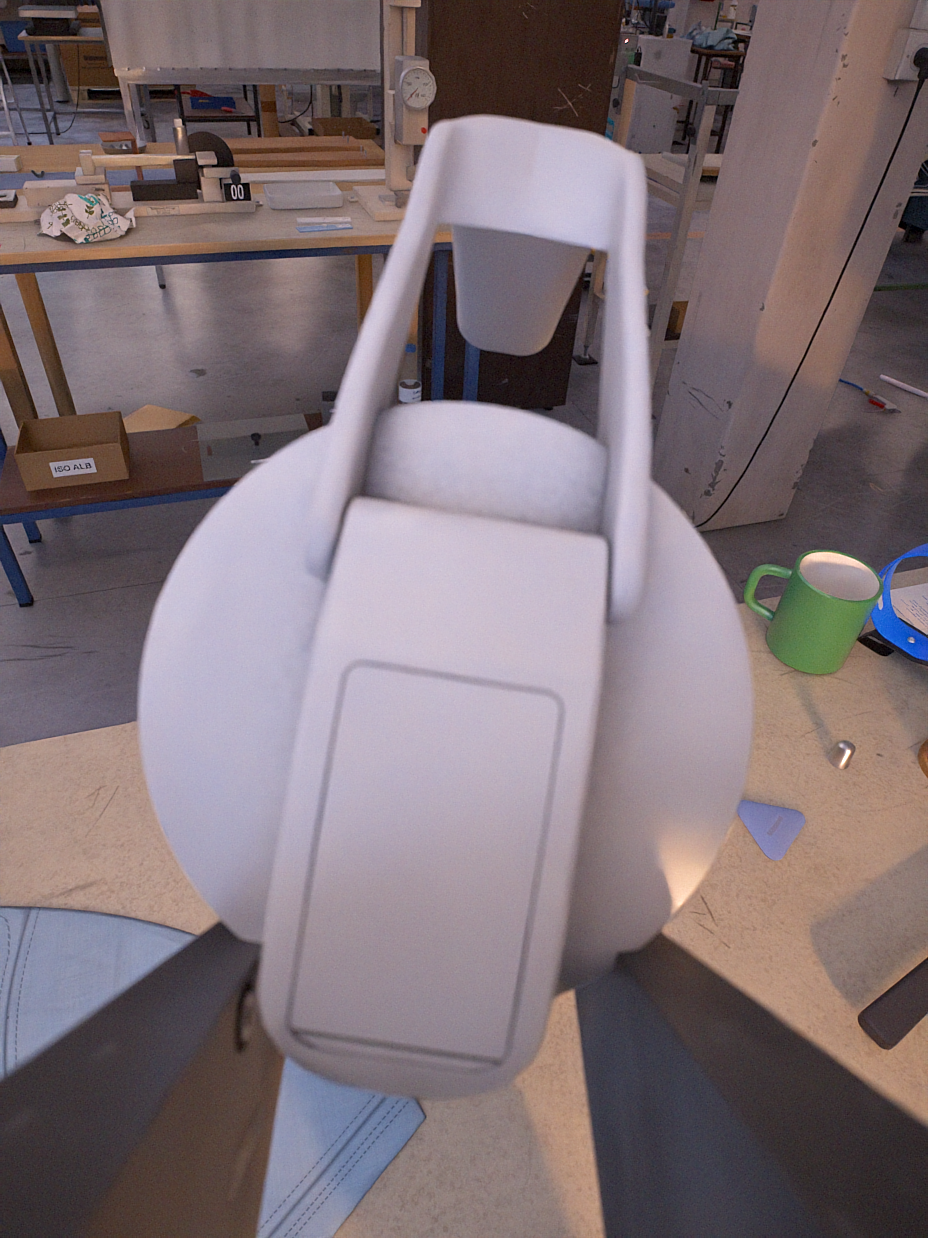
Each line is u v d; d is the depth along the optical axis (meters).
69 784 0.608
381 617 0.089
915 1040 0.494
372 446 0.108
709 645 0.108
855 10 1.530
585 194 0.125
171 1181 0.067
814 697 0.722
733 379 2.104
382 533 0.093
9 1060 0.455
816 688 0.732
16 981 0.489
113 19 3.023
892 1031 0.479
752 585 0.759
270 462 0.109
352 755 0.086
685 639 0.108
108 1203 0.053
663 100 6.409
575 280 0.157
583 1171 0.432
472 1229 0.410
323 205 1.773
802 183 1.748
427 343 2.616
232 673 0.106
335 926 0.086
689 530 0.110
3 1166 0.055
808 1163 0.059
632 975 0.100
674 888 0.108
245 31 3.180
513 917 0.086
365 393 0.099
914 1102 0.466
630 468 0.098
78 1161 0.056
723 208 2.016
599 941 0.108
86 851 0.565
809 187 1.755
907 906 0.566
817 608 0.697
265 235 1.602
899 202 1.854
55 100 7.469
